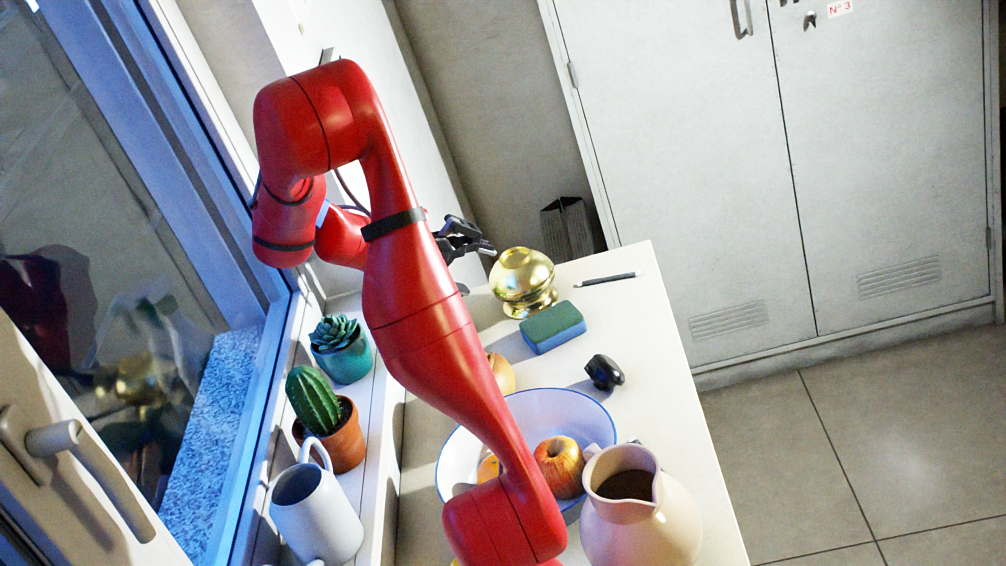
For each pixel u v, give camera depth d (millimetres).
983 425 2398
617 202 2387
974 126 2307
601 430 1370
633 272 1719
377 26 2278
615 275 1726
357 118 902
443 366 914
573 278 1768
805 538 2292
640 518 1128
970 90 2257
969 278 2548
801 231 2454
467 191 2920
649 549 1129
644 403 1467
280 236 1151
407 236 914
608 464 1189
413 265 911
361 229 941
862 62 2209
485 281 2830
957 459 2343
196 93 1425
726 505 1279
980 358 2562
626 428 1438
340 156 914
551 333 1612
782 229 2446
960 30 2177
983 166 2367
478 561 925
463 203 2818
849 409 2553
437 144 2652
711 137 2298
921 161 2353
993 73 2236
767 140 2307
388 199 923
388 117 2125
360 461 1356
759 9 2132
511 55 2688
